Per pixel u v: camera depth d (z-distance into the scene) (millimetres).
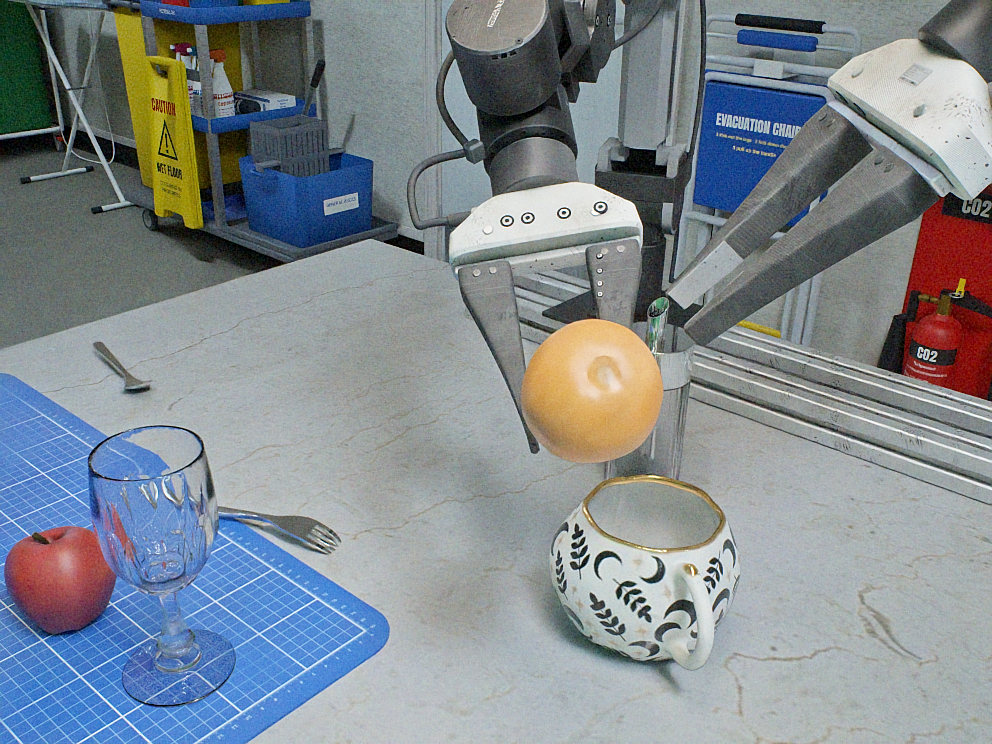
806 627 678
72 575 629
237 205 4041
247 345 1085
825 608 697
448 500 813
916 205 398
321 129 3667
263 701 603
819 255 420
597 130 3127
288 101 3893
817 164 453
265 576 713
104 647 643
